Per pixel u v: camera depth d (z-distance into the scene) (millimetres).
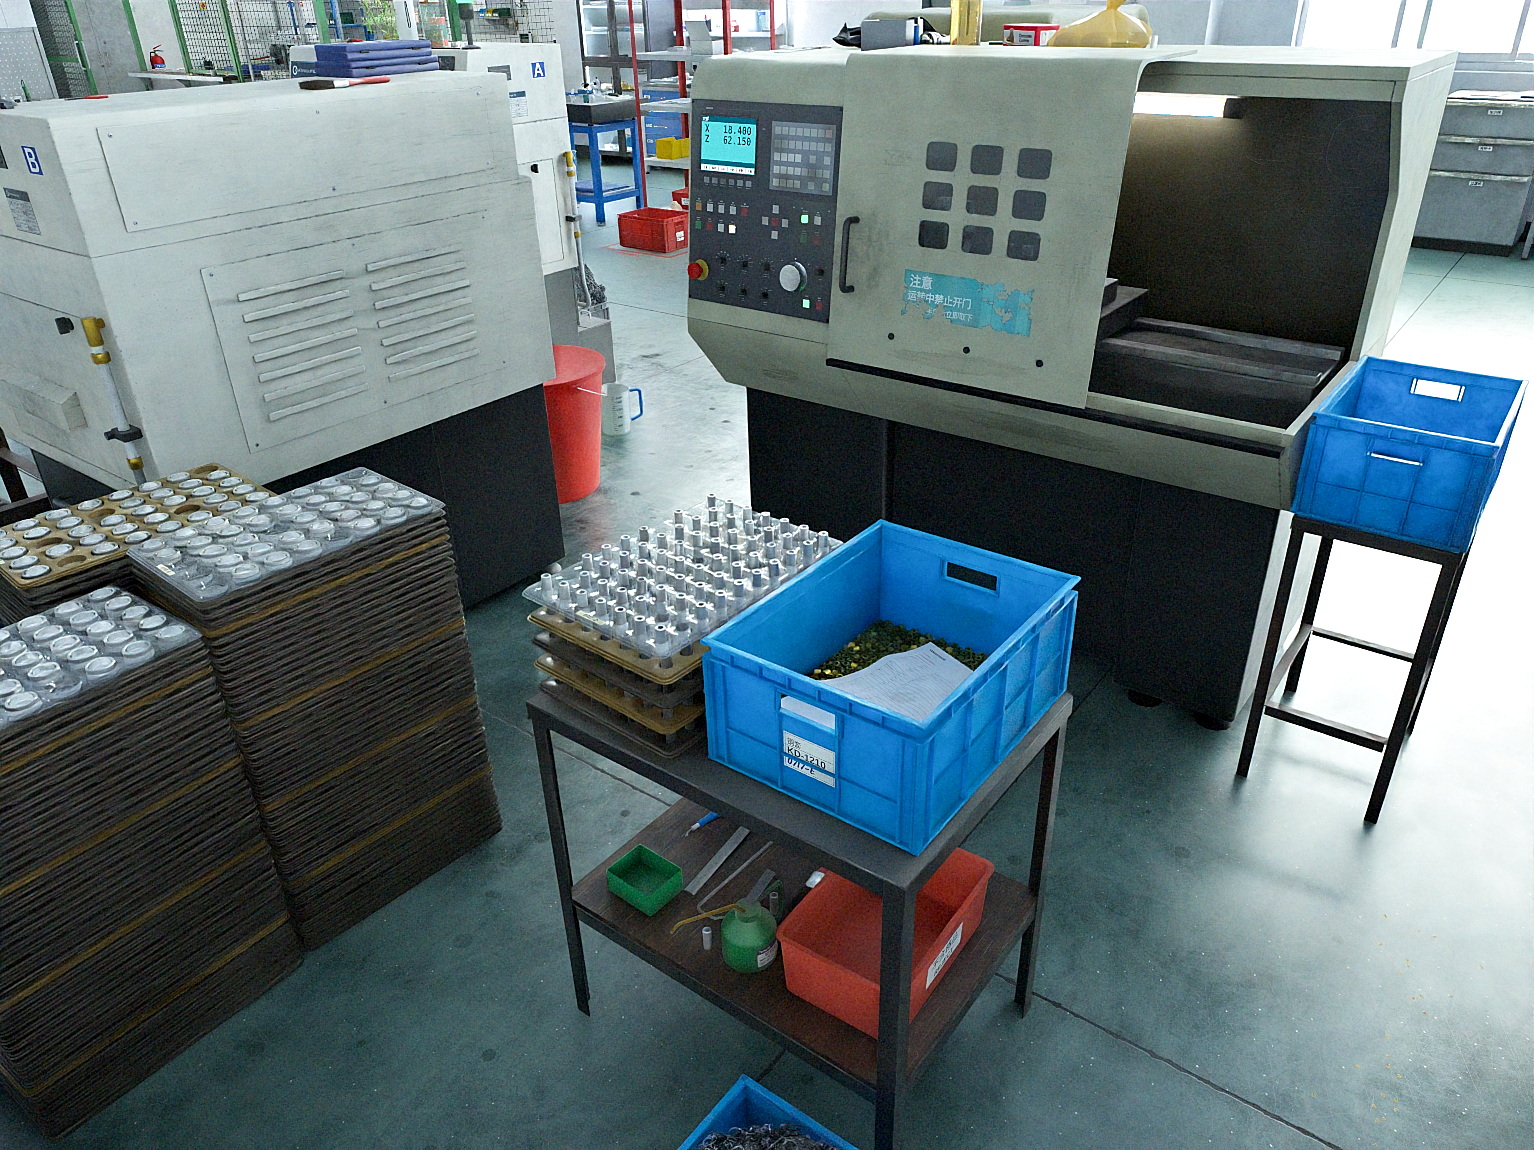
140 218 2141
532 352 3038
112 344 2189
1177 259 2844
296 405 2508
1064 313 2205
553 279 4320
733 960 1664
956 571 2927
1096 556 2653
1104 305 2563
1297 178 2603
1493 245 6803
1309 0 7402
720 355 2890
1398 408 2362
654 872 1858
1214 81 2177
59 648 1671
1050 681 1568
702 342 2869
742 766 1466
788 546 1652
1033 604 1577
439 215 2681
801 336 2638
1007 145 2175
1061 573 1534
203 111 2183
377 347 2641
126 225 2125
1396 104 2016
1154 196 2816
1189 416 2142
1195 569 2468
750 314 2710
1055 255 2182
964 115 2209
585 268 5244
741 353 2815
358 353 2596
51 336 2364
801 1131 1443
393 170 2546
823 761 1361
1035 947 1855
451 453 2941
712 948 1715
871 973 1661
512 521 3185
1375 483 2063
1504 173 6594
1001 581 1594
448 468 2947
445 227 2701
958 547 1617
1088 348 2197
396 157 2543
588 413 3756
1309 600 2649
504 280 2893
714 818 1970
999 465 2711
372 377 2652
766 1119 1486
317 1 9114
